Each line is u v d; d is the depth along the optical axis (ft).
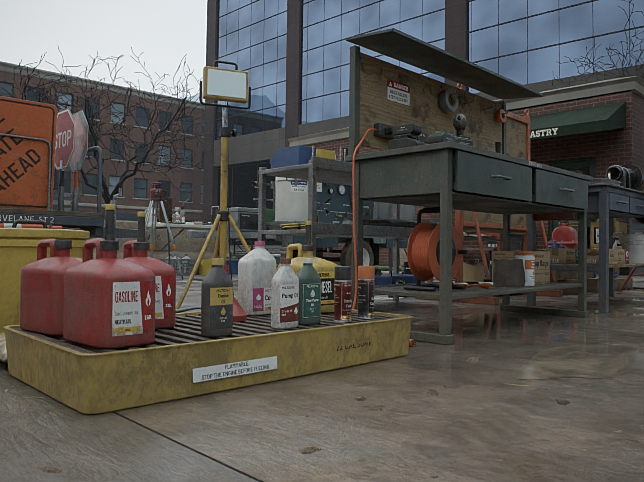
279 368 5.913
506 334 9.348
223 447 3.901
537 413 4.782
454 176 8.487
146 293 5.110
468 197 8.964
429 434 4.227
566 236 19.415
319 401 5.130
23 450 3.748
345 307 6.997
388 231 12.584
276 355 5.872
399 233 12.850
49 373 5.069
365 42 9.785
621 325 10.546
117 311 4.906
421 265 9.453
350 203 26.147
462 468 3.560
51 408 4.751
